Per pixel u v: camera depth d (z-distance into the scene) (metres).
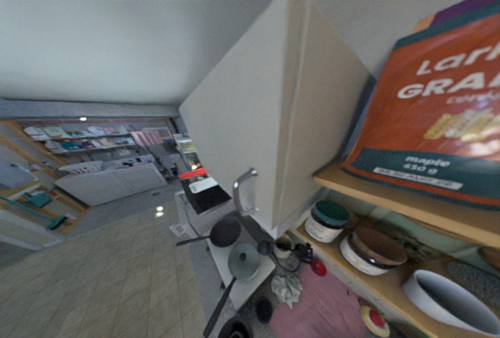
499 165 0.096
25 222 1.346
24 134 1.824
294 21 0.067
